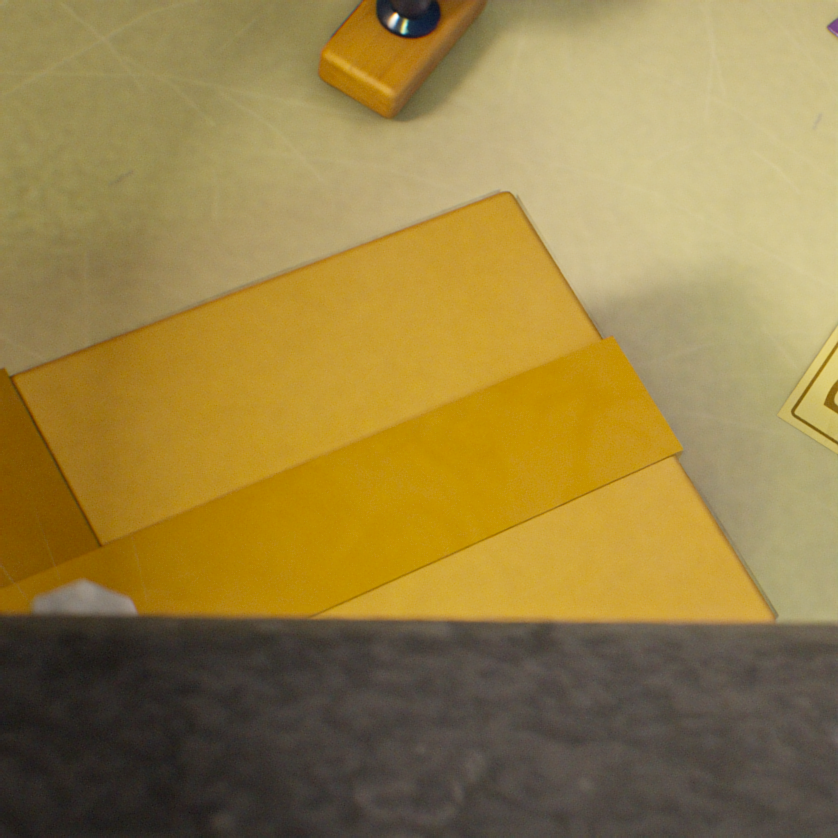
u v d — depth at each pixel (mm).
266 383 576
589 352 602
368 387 583
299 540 559
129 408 564
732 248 733
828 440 710
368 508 567
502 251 611
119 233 680
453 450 580
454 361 592
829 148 760
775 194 746
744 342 718
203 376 573
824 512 699
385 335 591
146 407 565
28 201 677
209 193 694
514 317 603
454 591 564
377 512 567
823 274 737
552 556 575
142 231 682
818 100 767
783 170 751
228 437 567
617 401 598
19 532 542
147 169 692
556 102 740
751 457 701
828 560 692
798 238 741
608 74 750
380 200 708
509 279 607
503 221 615
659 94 752
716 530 590
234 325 581
